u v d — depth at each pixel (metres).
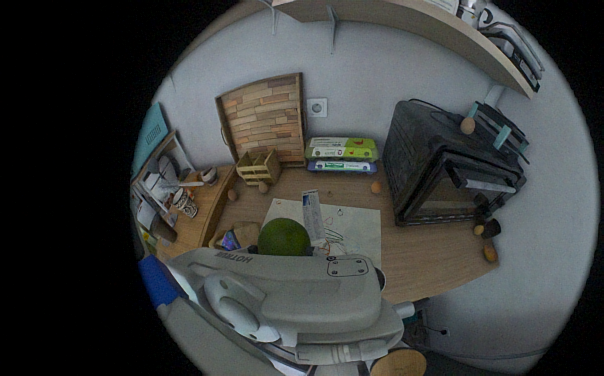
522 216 0.345
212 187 0.397
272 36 0.169
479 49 0.131
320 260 0.108
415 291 0.365
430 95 0.425
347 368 0.634
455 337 0.541
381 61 0.323
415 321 0.960
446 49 0.249
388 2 0.072
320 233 0.436
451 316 0.660
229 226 0.377
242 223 0.379
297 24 0.162
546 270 0.175
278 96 0.363
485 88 0.342
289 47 0.230
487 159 0.262
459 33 0.108
